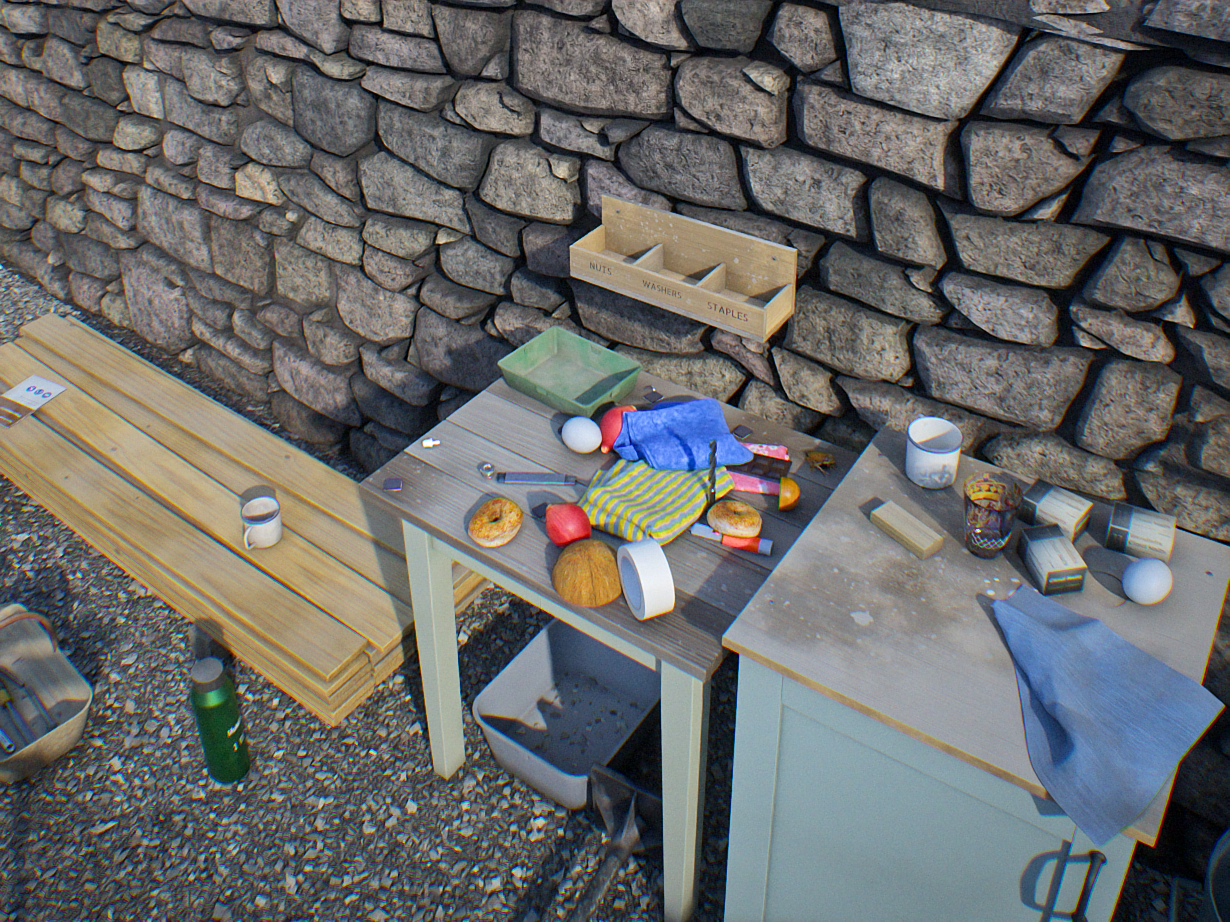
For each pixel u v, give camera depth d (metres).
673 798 1.823
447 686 2.177
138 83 3.350
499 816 2.170
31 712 2.379
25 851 2.067
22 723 2.340
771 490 1.960
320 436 3.279
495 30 2.420
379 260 2.852
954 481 1.863
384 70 2.684
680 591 1.758
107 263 3.837
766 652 1.544
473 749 2.321
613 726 2.367
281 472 2.888
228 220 3.275
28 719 2.360
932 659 1.519
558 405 2.187
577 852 2.090
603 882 1.932
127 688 2.456
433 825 2.149
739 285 2.115
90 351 3.409
